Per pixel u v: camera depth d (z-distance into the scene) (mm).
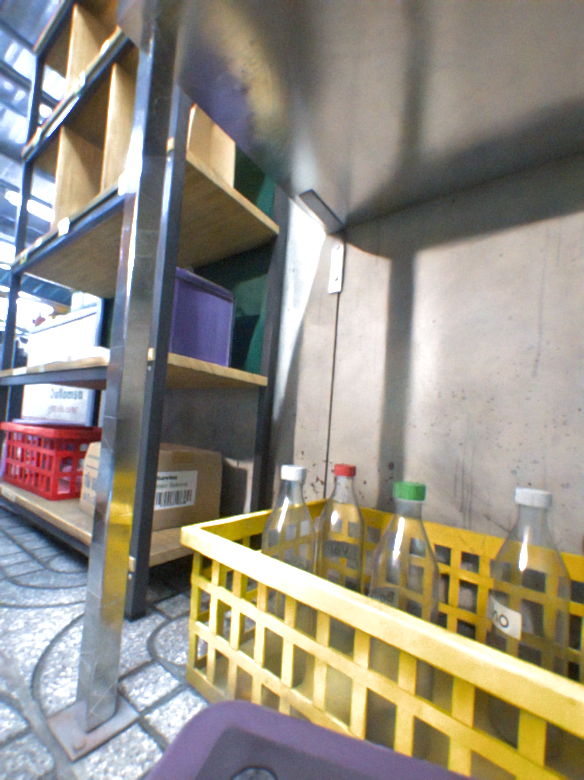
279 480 795
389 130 494
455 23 361
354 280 719
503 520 529
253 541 769
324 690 301
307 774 80
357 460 682
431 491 595
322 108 467
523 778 208
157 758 325
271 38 388
